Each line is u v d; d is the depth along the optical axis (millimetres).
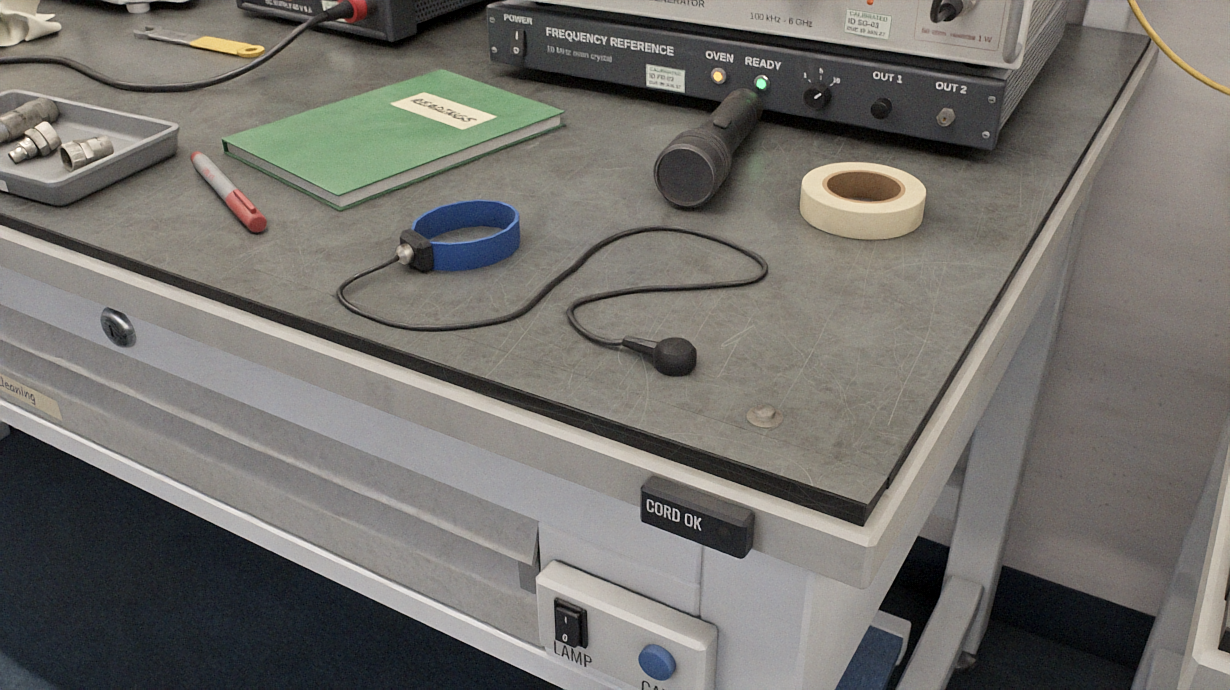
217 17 1146
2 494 1832
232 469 771
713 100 891
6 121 844
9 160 824
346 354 619
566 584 611
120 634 1572
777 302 647
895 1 783
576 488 594
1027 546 1506
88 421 848
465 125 849
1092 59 1017
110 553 1713
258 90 957
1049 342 1215
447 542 695
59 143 830
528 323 629
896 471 524
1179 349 1274
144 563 1694
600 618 603
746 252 695
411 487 672
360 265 688
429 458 646
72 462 1904
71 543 1732
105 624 1588
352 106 887
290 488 747
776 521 510
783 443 535
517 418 569
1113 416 1355
